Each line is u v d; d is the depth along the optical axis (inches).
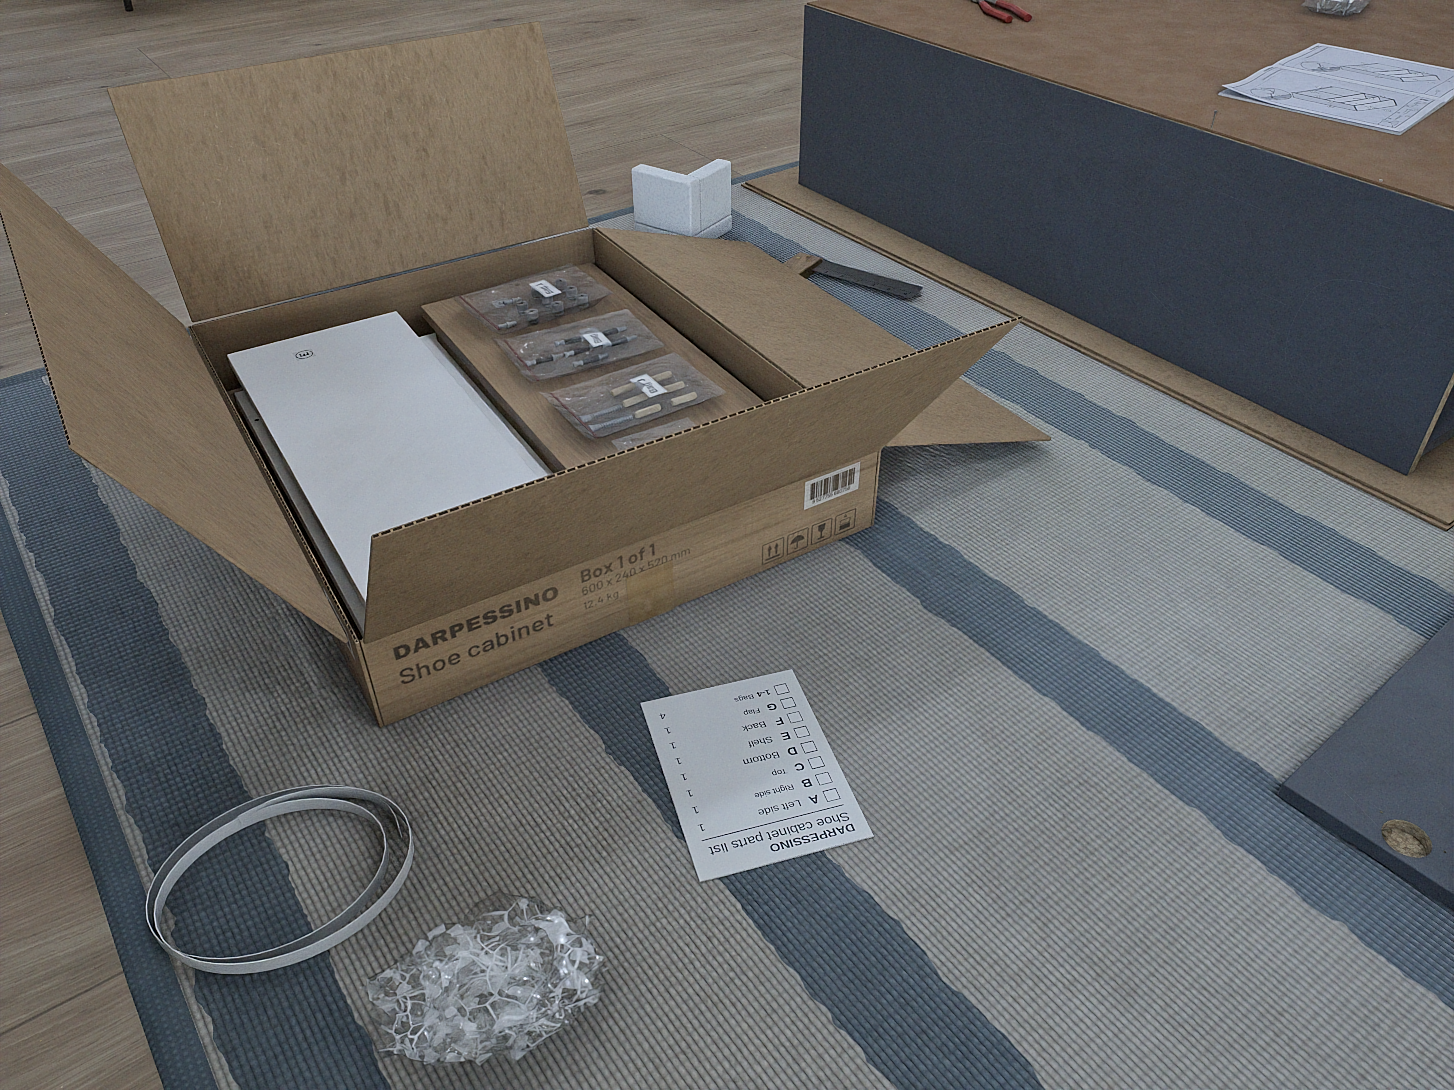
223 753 37.05
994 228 62.23
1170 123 51.25
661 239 61.80
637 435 45.73
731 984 30.59
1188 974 30.76
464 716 38.28
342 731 37.78
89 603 42.89
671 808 35.22
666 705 38.54
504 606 37.89
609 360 52.55
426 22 109.32
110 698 39.01
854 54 66.06
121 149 82.14
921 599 42.84
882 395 35.52
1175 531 46.04
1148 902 32.52
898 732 37.63
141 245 68.98
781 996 30.31
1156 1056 28.98
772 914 32.27
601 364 51.45
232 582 43.81
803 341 52.67
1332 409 50.01
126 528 46.52
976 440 47.20
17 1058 29.30
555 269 58.44
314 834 34.51
